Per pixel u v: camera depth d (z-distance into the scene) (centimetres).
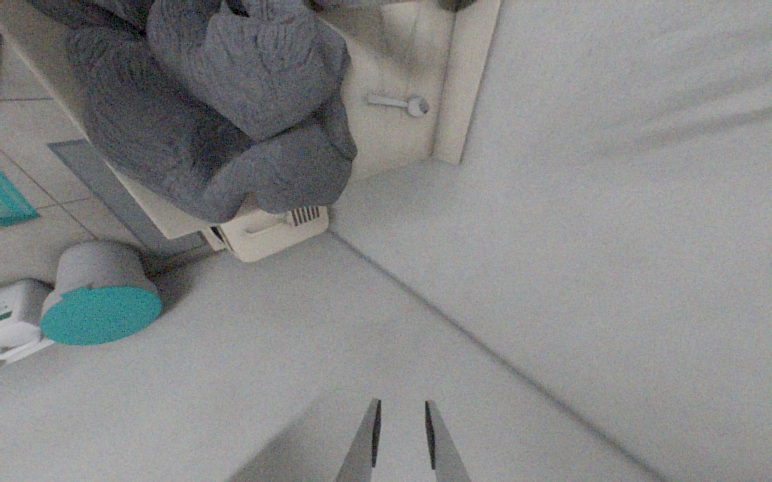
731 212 34.2
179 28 17.3
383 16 35.6
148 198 26.8
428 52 45.4
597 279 50.8
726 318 39.6
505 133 50.3
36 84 63.5
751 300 36.7
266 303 98.7
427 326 94.5
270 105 20.0
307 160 28.3
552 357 69.0
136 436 62.9
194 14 18.3
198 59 17.2
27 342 70.5
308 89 21.5
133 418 65.9
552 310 61.9
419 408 71.8
